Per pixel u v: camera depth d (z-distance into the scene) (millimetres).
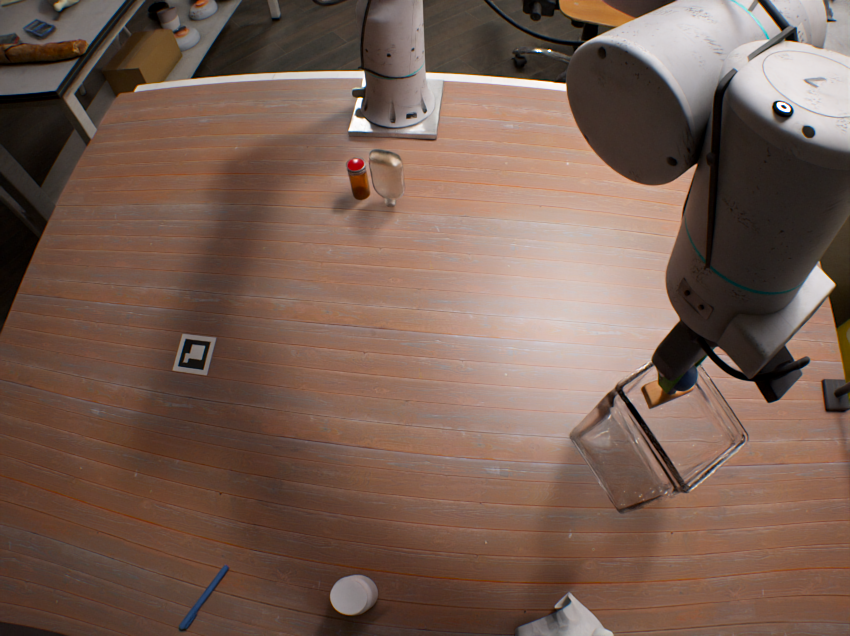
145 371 846
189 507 743
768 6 234
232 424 805
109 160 1083
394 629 665
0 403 815
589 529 723
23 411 808
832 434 759
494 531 728
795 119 188
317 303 898
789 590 649
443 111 1098
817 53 209
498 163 1028
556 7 1770
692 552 694
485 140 1057
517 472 766
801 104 191
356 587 612
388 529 732
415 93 1010
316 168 1033
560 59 2050
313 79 1162
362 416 810
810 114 187
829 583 648
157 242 967
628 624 652
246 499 751
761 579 662
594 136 321
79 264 952
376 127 1060
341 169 1030
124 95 1194
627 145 298
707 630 635
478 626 665
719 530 706
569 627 608
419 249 941
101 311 901
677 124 254
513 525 731
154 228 983
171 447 787
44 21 1201
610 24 1629
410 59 927
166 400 823
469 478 764
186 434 797
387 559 713
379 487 761
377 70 944
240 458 780
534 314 881
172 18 2032
